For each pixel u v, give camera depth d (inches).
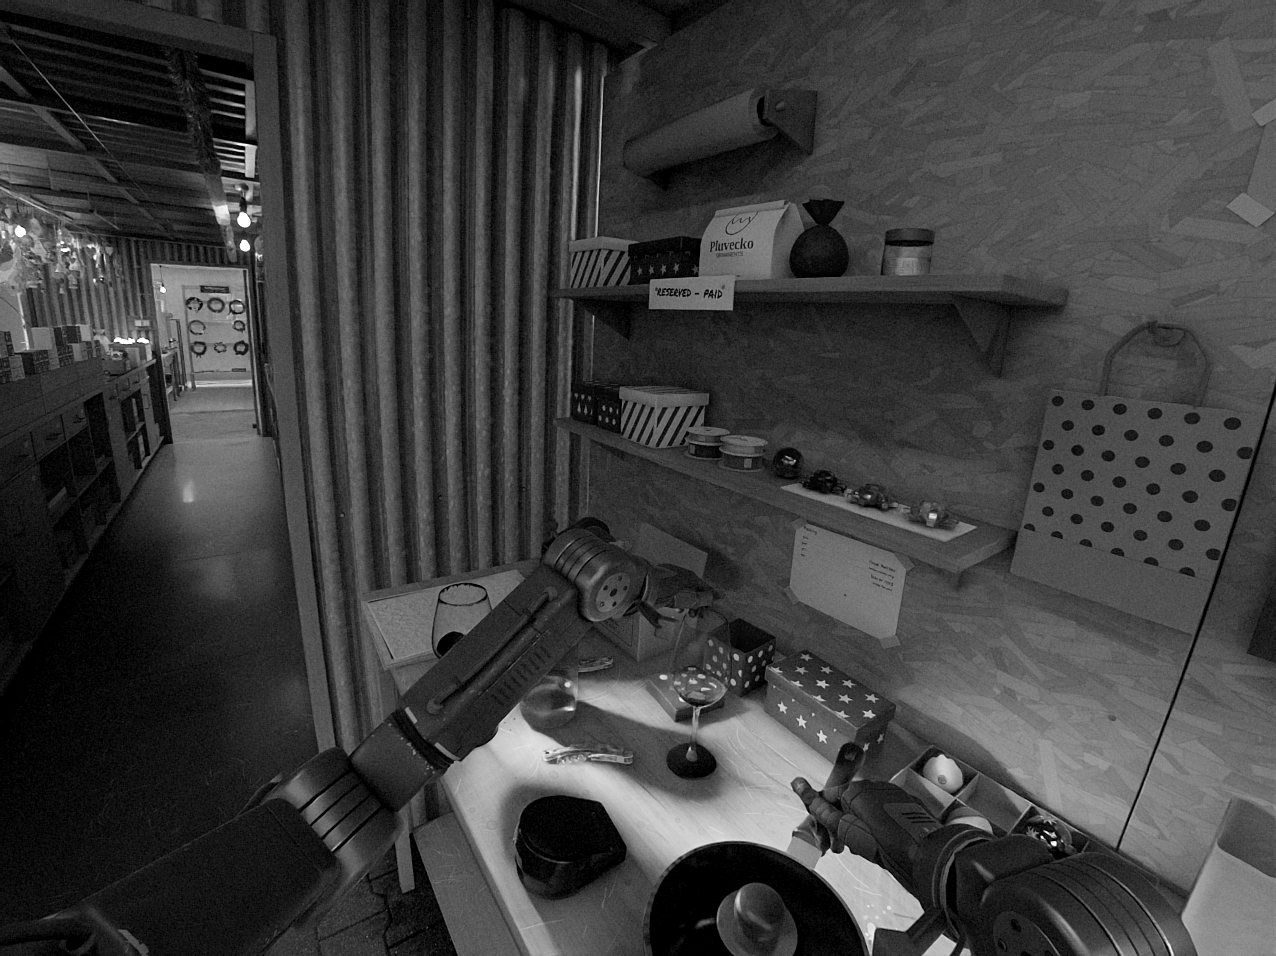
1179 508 20.69
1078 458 23.44
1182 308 20.96
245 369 409.41
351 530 50.07
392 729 16.43
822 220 30.22
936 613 30.81
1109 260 22.77
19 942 6.22
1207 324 20.39
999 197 26.06
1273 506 19.31
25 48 59.06
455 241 49.32
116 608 101.82
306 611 48.94
